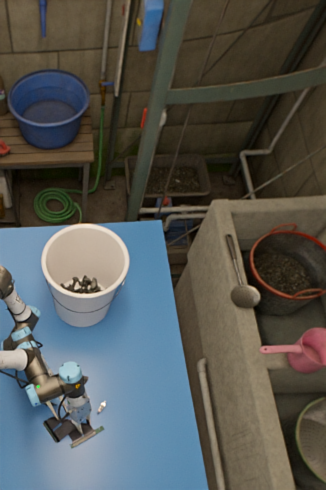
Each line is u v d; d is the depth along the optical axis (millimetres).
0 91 2039
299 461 1367
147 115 1348
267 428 1286
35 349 1070
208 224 1704
